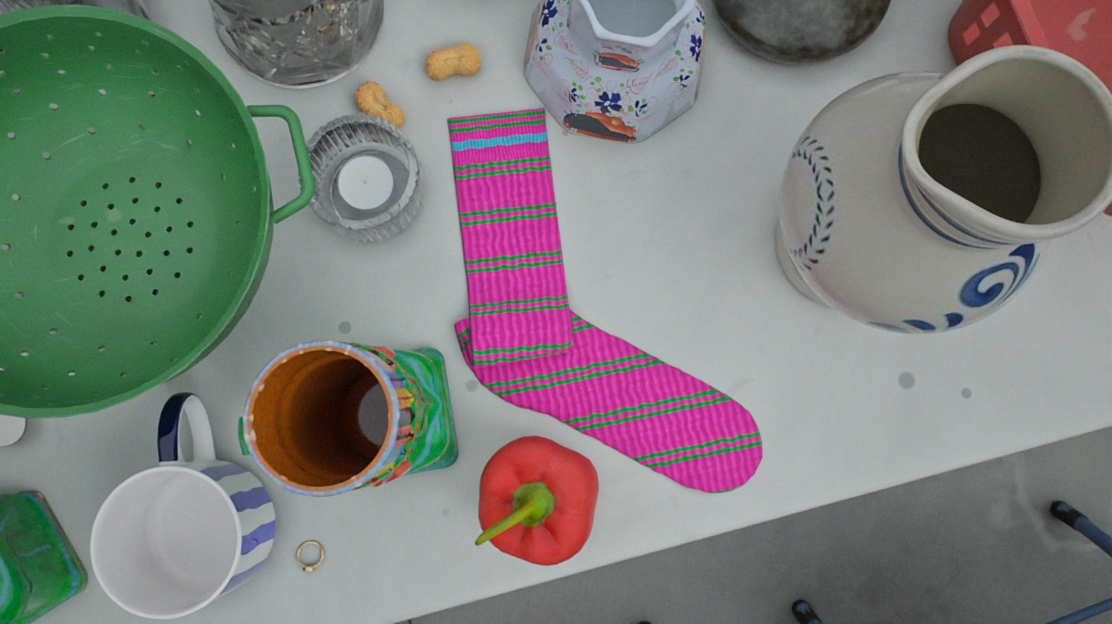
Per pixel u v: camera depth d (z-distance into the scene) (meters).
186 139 0.631
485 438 0.641
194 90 0.606
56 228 0.634
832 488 0.643
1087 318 0.665
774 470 0.643
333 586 0.624
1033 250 0.492
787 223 0.539
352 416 0.629
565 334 0.634
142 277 0.631
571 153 0.670
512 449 0.579
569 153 0.670
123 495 0.555
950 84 0.422
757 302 0.659
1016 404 0.655
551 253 0.656
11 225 0.621
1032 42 0.564
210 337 0.527
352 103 0.670
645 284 0.659
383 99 0.655
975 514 1.375
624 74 0.614
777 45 0.653
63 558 0.610
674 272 0.660
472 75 0.671
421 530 0.631
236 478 0.583
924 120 0.436
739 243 0.665
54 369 0.592
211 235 0.636
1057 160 0.463
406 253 0.657
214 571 0.616
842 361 0.655
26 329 0.605
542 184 0.662
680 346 0.653
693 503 0.639
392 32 0.678
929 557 1.365
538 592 1.342
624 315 0.655
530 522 0.577
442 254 0.657
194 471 0.547
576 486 0.568
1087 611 1.190
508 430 0.642
